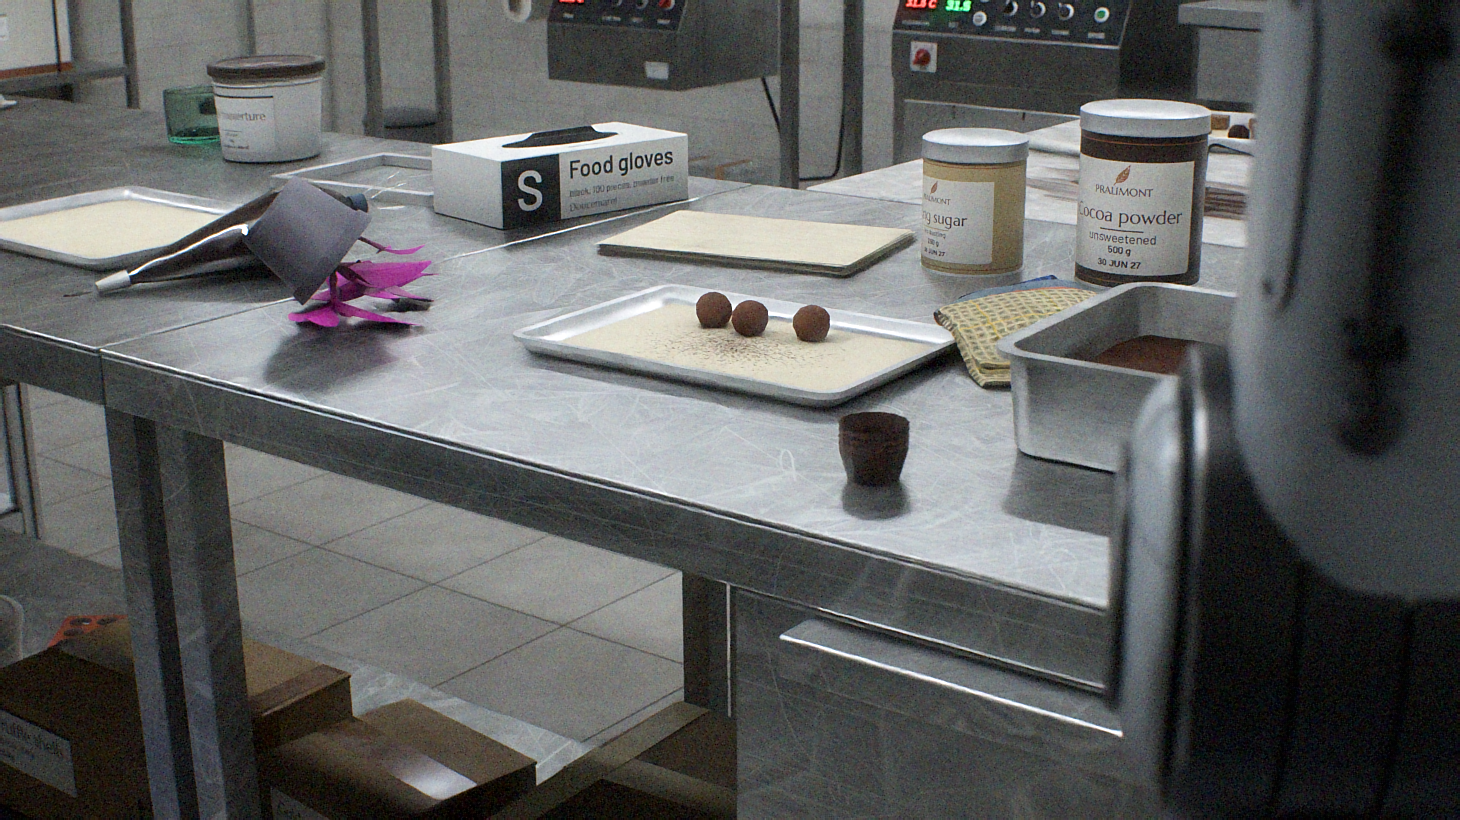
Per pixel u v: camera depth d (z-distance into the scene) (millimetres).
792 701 1037
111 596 2710
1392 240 349
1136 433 450
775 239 1643
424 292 1502
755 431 1152
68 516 3606
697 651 2068
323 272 1382
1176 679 427
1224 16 3890
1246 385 403
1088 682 911
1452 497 380
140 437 1411
